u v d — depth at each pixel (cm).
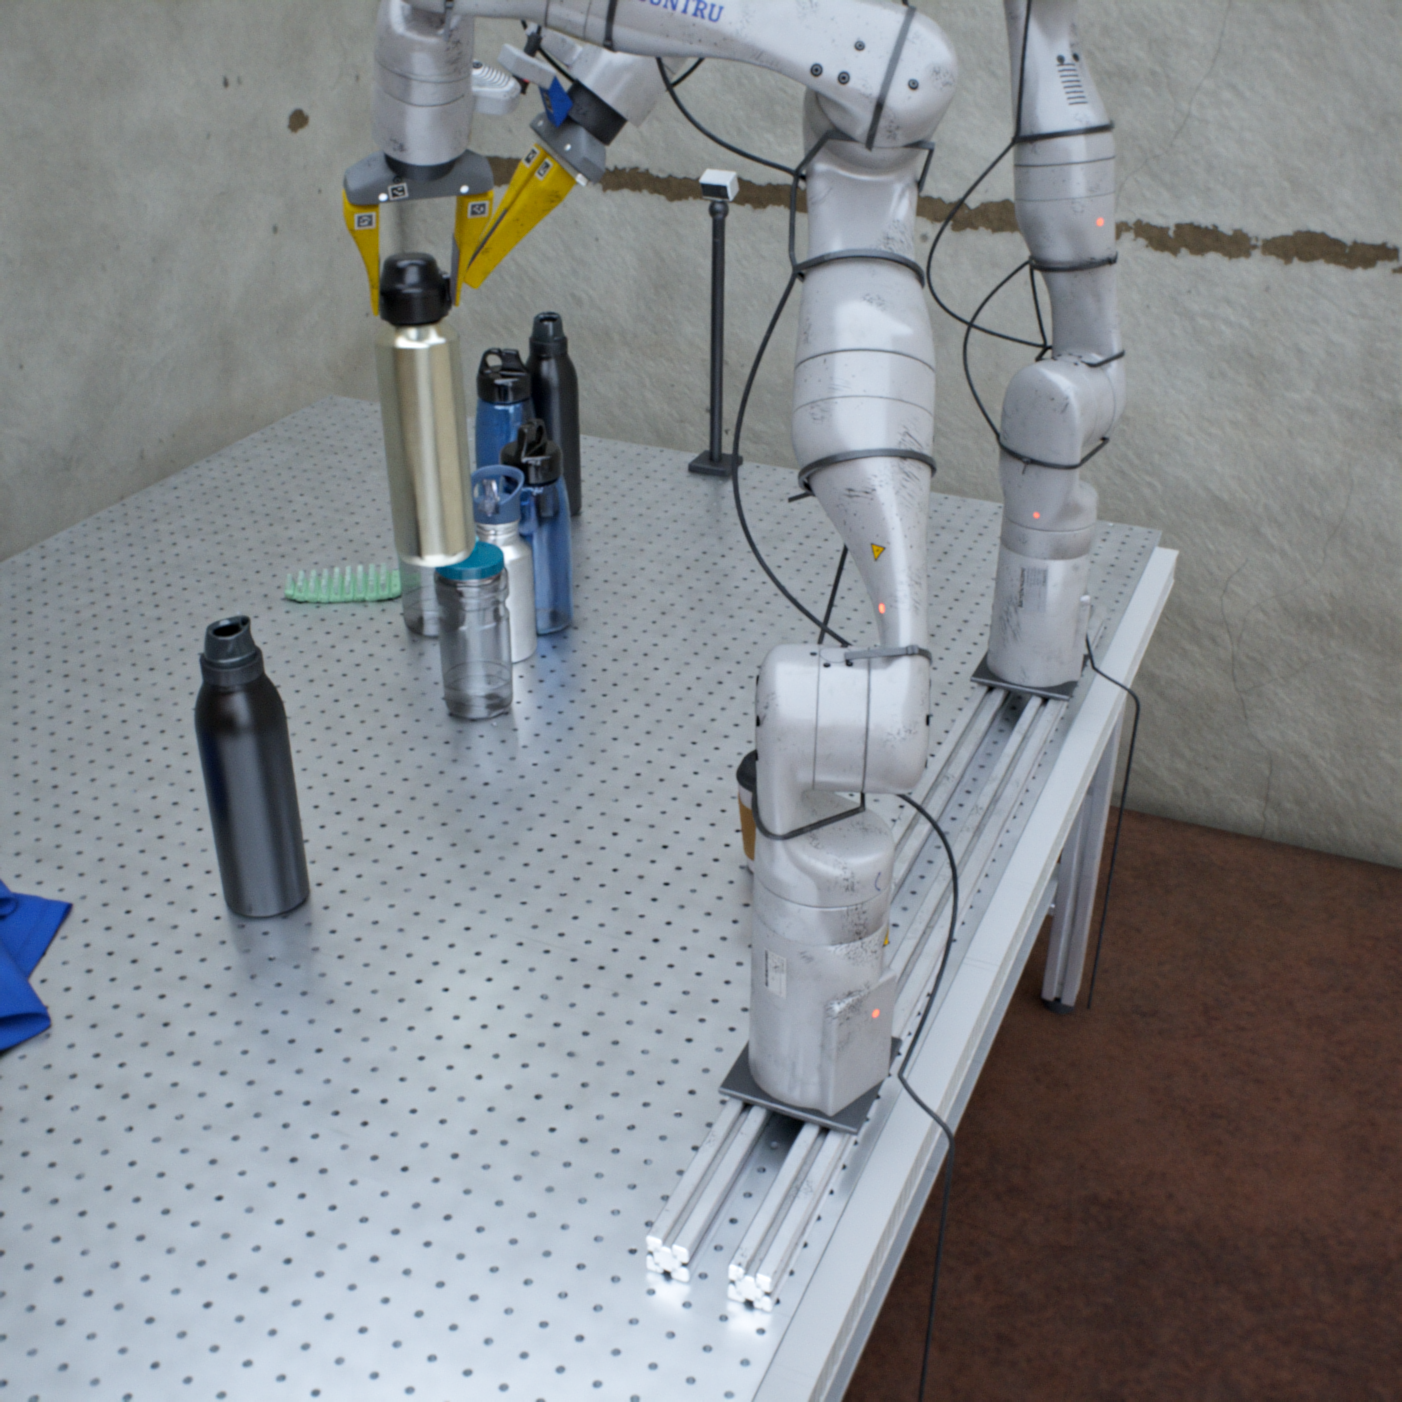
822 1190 106.9
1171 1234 204.5
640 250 279.9
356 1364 95.9
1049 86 141.2
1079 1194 210.5
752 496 216.9
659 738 160.9
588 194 278.9
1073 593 158.8
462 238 127.4
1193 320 248.2
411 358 133.4
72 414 229.1
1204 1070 231.4
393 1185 108.6
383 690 169.2
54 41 211.1
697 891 138.4
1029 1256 201.4
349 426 240.5
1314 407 246.8
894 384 99.1
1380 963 252.9
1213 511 260.7
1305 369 244.8
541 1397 94.0
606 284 285.5
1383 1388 183.7
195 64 237.2
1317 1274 198.6
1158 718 281.4
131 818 147.6
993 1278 198.3
